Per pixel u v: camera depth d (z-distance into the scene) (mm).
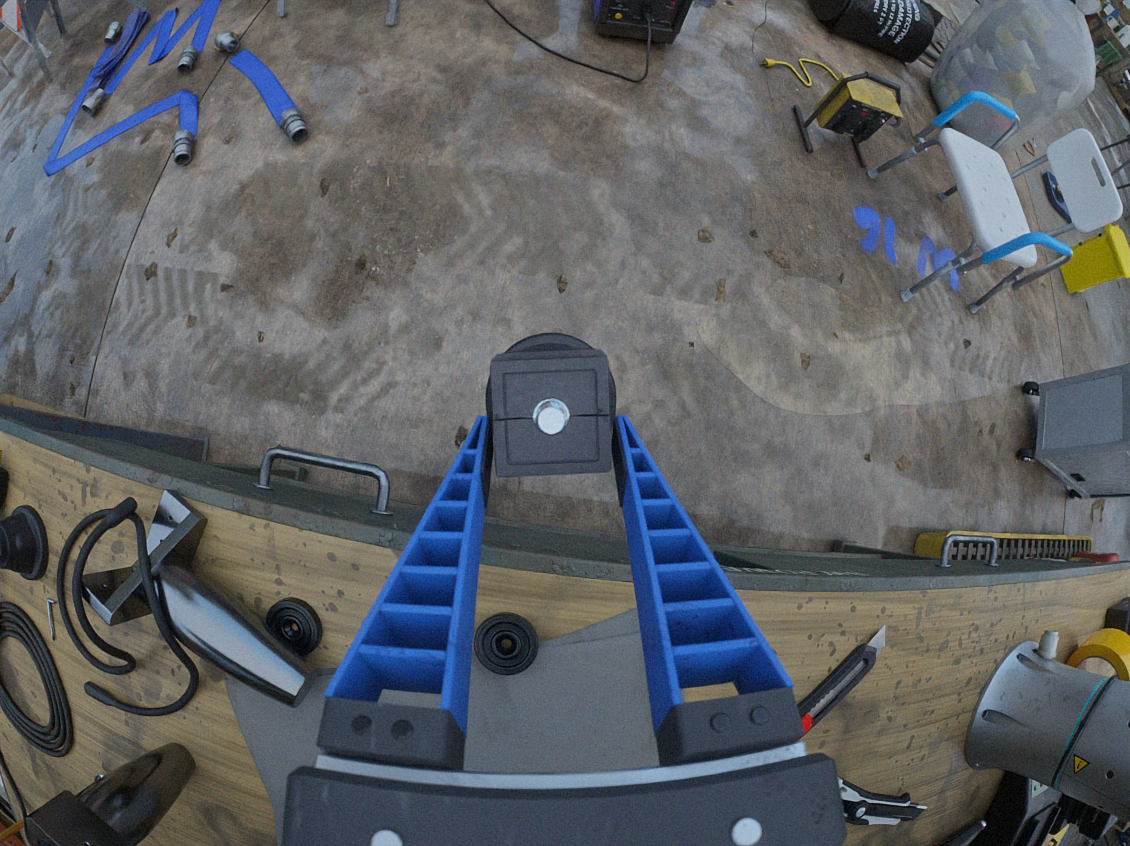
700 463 1226
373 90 1249
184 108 1132
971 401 1391
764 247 1334
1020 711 273
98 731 221
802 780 70
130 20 1099
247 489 349
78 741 213
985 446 1380
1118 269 1253
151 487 262
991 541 475
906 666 315
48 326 1009
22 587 225
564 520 1167
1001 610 336
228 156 1165
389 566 280
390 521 362
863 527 1268
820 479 1266
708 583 126
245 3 1244
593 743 278
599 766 276
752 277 1314
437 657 100
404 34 1291
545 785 82
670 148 1339
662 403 1231
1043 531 1396
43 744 196
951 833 301
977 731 306
